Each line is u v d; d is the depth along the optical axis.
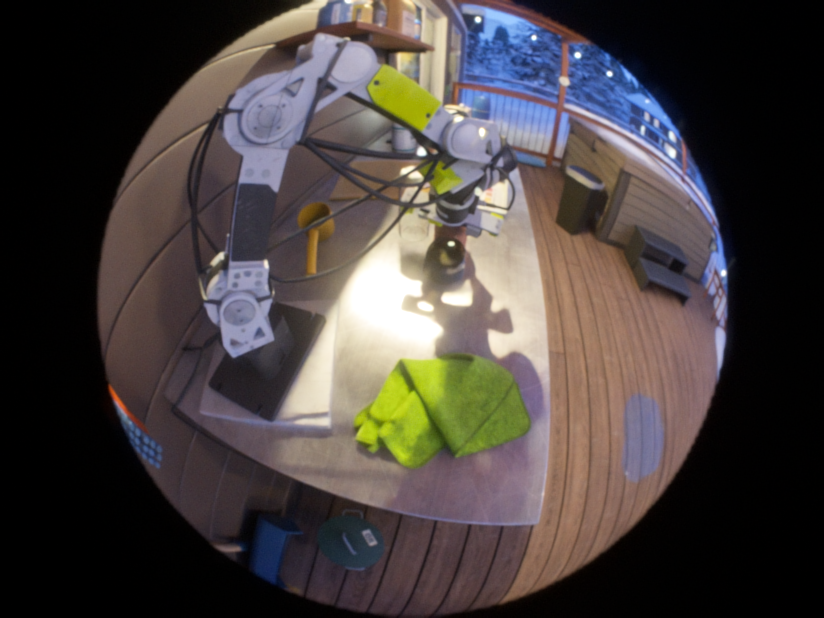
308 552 0.727
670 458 0.839
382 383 0.372
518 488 0.272
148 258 0.270
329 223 0.547
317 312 0.433
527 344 0.419
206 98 0.256
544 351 0.410
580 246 2.184
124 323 0.224
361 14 0.372
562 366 1.393
